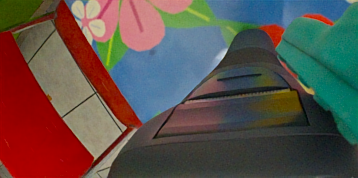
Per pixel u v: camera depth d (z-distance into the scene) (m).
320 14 0.160
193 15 0.193
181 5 0.193
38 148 0.409
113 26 0.219
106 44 0.228
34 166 0.385
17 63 0.439
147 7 0.202
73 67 1.226
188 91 0.219
